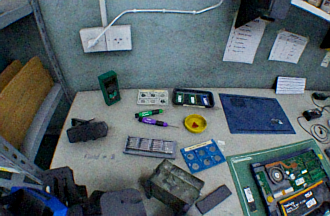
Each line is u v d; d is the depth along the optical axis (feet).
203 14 1.539
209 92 2.139
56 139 2.567
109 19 1.494
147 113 1.829
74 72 1.934
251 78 2.291
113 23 1.534
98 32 1.499
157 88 2.245
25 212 0.316
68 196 0.585
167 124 1.745
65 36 1.547
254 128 1.790
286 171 1.337
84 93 2.108
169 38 1.740
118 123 1.773
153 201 1.203
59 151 1.453
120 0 1.357
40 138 1.394
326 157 1.466
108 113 1.870
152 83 2.225
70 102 2.151
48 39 1.486
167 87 2.305
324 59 2.010
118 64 1.937
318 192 1.103
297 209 1.029
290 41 1.782
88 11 1.388
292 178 1.266
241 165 1.449
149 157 1.500
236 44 1.833
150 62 1.966
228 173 1.398
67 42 1.607
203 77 2.218
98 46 1.620
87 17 1.435
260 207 1.135
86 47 1.606
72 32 1.529
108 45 1.629
